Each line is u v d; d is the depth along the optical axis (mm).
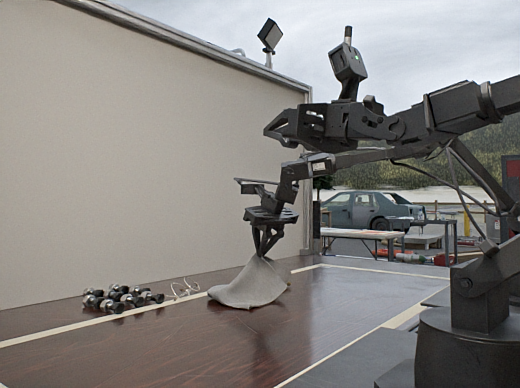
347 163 927
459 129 457
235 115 1490
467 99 419
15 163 909
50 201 965
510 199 900
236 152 1486
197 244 1320
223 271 1365
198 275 1291
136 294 1014
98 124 1068
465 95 421
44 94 964
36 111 949
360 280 1230
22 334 722
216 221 1391
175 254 1248
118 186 1106
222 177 1423
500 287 436
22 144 922
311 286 1140
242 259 1487
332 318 834
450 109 429
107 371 571
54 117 980
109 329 753
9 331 738
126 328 760
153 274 1183
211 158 1385
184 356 627
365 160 927
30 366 586
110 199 1086
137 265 1142
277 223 974
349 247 10033
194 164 1324
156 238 1196
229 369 580
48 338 703
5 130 896
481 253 7506
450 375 395
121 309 853
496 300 422
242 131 1517
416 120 475
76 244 1009
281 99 1722
